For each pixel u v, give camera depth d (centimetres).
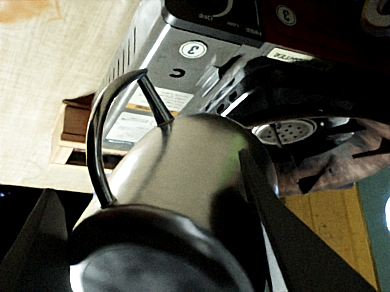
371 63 44.8
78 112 64.2
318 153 64.2
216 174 14.9
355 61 43.7
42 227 13.3
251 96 49.6
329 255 10.2
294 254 10.4
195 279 13.3
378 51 46.1
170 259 13.1
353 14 47.1
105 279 14.5
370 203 164.8
